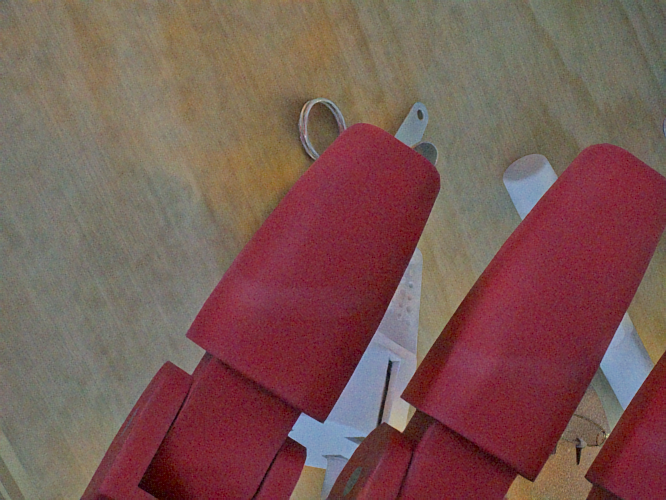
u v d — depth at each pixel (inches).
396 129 12.92
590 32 15.89
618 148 4.83
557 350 4.71
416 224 4.52
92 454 9.85
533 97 14.81
